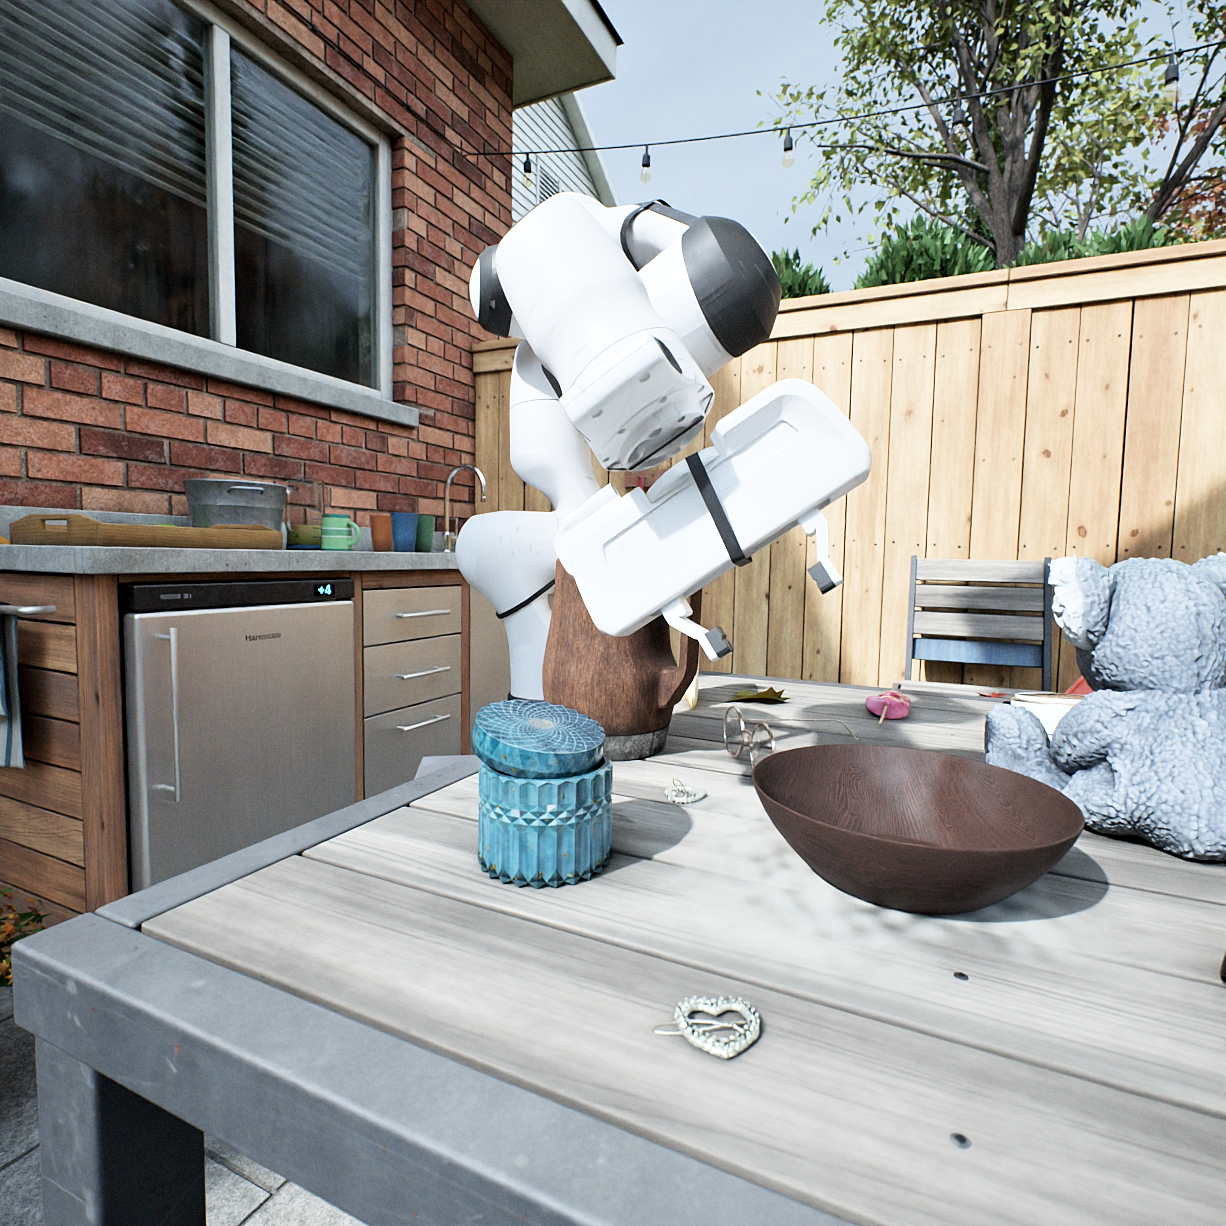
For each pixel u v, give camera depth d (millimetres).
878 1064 250
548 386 904
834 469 403
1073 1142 218
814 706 861
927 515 2421
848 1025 271
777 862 415
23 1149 1059
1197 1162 212
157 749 1355
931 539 2398
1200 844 415
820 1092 236
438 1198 212
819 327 2500
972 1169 208
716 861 415
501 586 886
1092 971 311
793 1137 218
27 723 1404
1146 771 435
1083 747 477
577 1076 242
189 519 1989
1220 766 423
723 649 431
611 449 440
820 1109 229
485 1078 240
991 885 327
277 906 353
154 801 1354
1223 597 459
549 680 625
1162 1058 257
